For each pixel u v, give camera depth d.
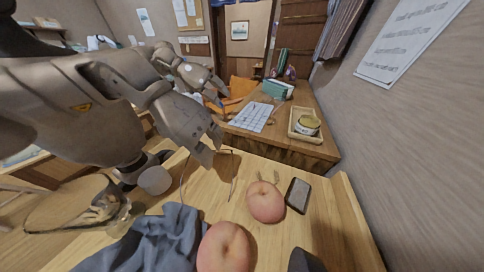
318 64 0.862
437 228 0.126
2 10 0.164
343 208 0.229
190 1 1.556
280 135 0.371
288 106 0.561
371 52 0.312
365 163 0.236
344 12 0.398
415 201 0.149
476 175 0.112
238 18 2.618
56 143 0.229
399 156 0.180
